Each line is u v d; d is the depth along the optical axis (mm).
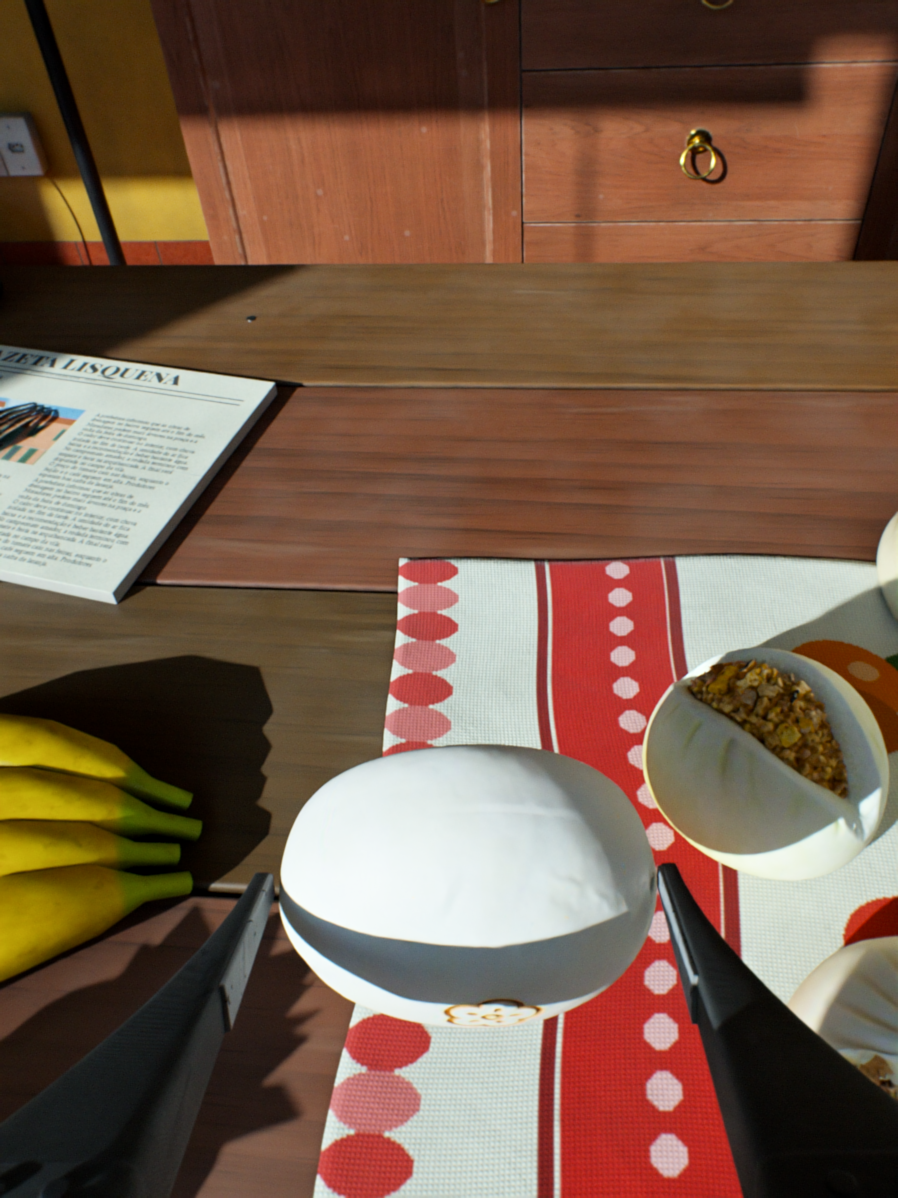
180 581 530
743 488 557
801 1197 150
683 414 609
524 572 516
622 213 1740
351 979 243
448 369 657
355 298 731
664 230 1754
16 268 795
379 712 458
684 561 515
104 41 2031
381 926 226
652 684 460
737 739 372
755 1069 176
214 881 402
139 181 2239
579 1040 350
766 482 559
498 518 550
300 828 248
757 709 379
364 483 578
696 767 379
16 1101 347
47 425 621
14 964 351
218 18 1577
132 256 2376
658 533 534
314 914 236
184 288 756
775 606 490
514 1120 333
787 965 364
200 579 529
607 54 1558
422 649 481
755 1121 165
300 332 701
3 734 398
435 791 230
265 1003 367
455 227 1789
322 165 1731
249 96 1659
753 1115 166
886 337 655
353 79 1623
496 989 233
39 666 490
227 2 1559
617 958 243
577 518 547
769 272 724
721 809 372
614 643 479
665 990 360
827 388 621
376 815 230
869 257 1754
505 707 455
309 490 577
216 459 588
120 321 726
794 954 367
